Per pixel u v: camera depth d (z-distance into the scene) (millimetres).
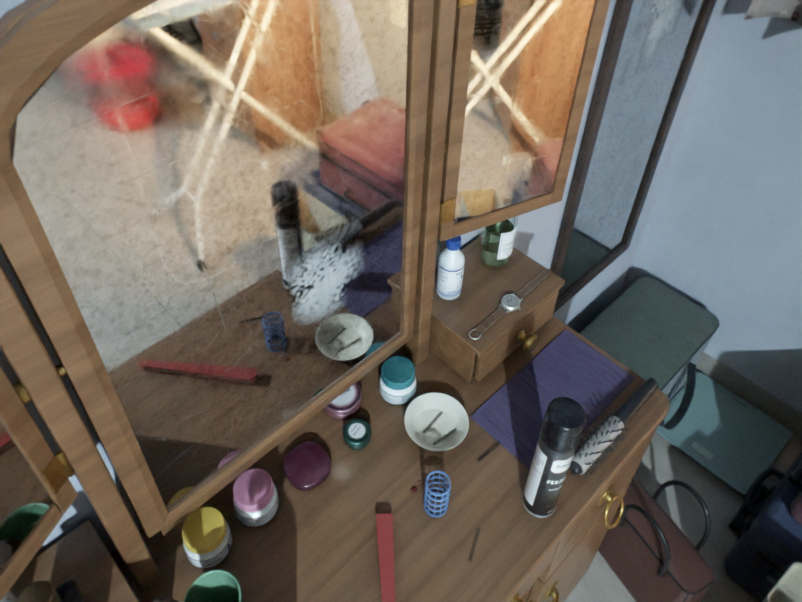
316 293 875
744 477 1885
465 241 1282
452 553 959
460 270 1122
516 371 1183
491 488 1028
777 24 1571
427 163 902
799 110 1614
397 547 964
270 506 974
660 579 1556
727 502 1861
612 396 1145
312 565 946
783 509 1576
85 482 733
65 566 849
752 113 1690
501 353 1161
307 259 826
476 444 1081
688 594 1493
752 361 2014
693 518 1827
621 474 1162
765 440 1968
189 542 912
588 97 1348
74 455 701
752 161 1742
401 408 1127
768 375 1997
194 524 930
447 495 963
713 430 1987
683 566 1520
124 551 845
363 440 1062
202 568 943
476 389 1156
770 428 1996
